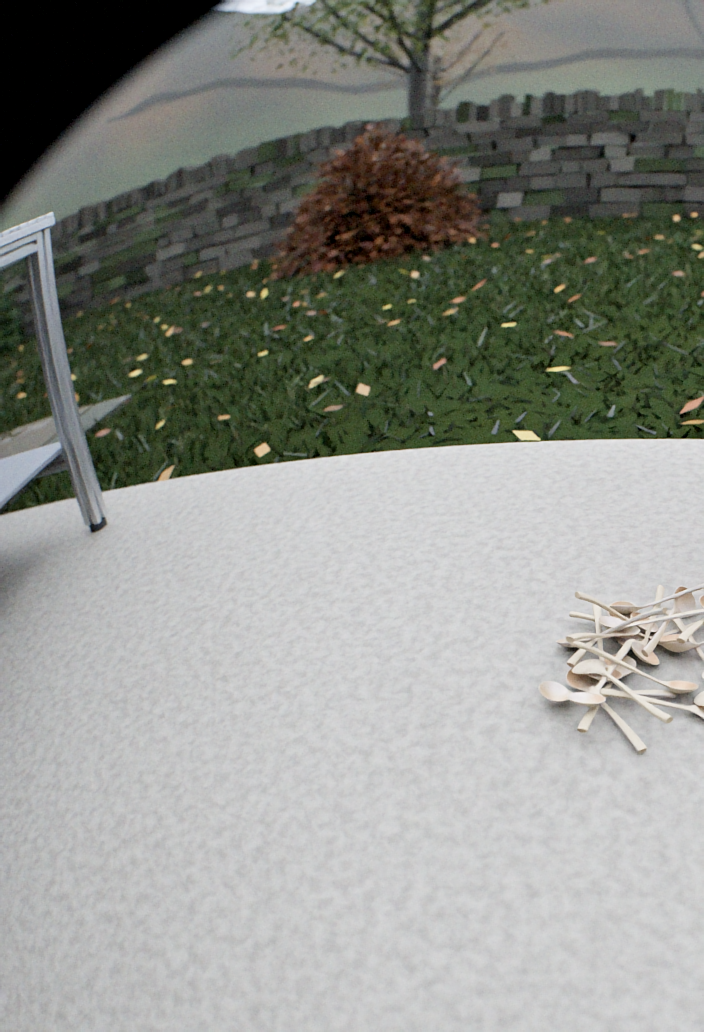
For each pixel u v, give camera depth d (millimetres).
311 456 1907
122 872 733
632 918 760
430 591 1164
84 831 768
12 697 942
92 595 1162
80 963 630
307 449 1954
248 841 792
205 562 1235
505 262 3939
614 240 4652
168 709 945
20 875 698
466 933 734
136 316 4429
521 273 3780
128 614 1115
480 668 1033
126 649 1043
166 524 1355
